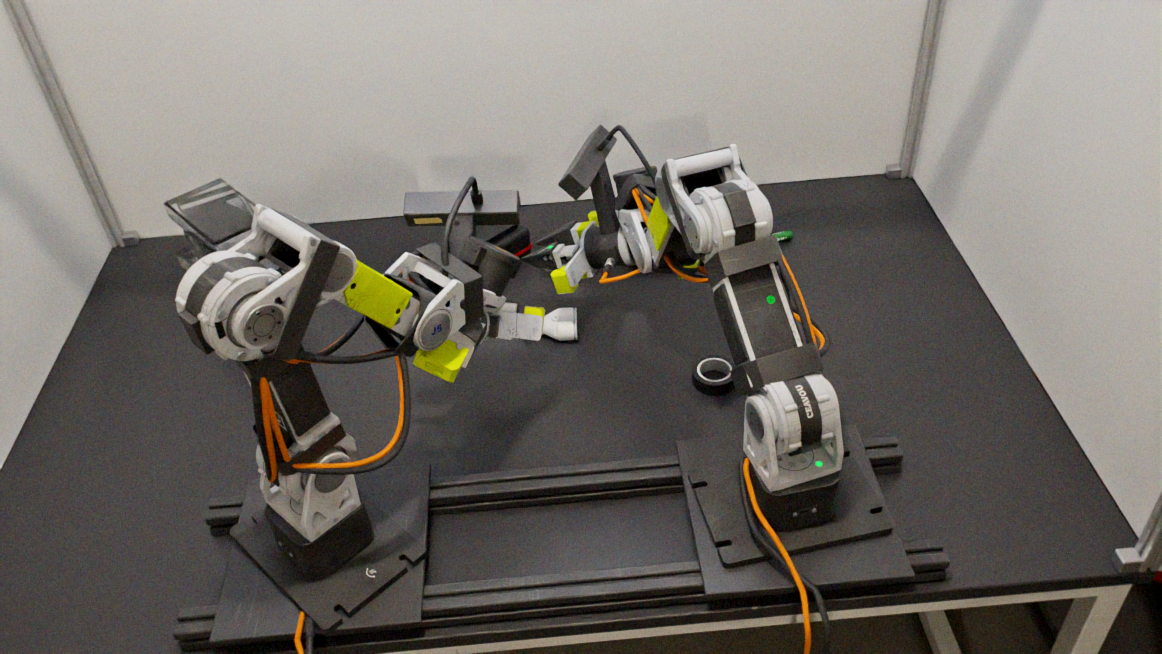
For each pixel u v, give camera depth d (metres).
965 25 1.334
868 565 0.982
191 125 1.454
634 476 1.096
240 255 0.829
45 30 1.351
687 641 1.807
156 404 1.276
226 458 1.196
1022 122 1.199
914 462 1.127
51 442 1.235
